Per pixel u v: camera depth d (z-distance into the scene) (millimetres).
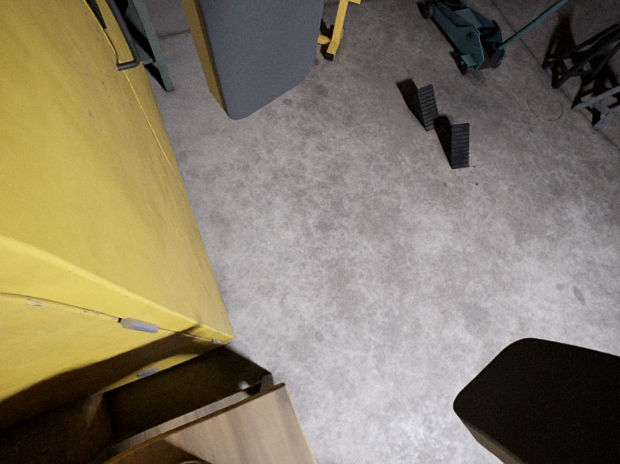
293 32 56
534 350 59
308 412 1198
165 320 407
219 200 1443
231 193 1461
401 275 1420
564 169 1735
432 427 1224
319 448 1159
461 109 1789
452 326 1369
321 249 1419
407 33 1955
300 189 1507
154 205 511
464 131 1603
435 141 1690
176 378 1185
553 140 1798
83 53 377
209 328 641
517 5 2158
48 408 813
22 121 187
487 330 1379
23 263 155
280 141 1583
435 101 1684
